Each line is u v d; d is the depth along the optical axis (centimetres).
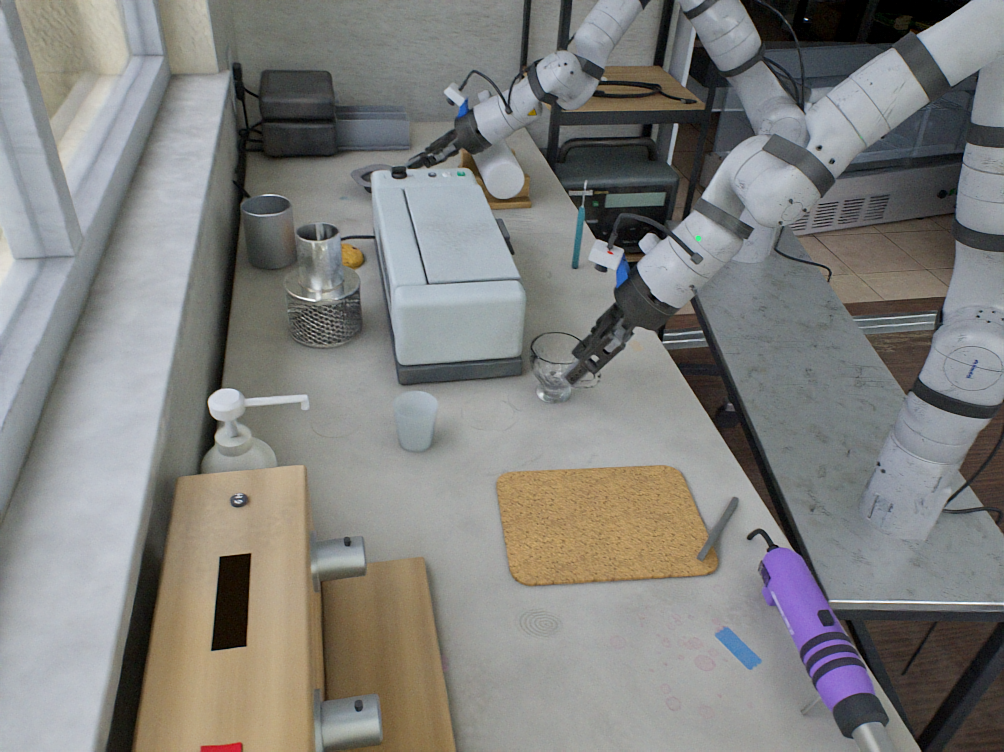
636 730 70.3
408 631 75.2
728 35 144.7
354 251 133.7
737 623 79.9
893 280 296.4
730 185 88.7
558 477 94.6
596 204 190.3
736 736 70.3
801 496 115.0
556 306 126.1
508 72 201.2
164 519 76.4
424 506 90.3
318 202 151.3
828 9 544.0
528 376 111.0
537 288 130.2
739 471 97.8
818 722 71.8
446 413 103.6
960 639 170.2
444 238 113.4
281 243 128.6
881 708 66.9
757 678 75.1
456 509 90.2
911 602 100.9
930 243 323.1
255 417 100.9
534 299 127.4
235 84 166.1
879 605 101.0
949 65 76.1
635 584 83.1
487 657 75.3
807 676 75.5
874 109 79.1
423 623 76.0
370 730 54.9
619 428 103.1
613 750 68.7
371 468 94.7
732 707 72.5
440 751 66.2
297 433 99.0
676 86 192.2
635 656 76.2
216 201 129.8
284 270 130.4
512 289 103.2
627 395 108.7
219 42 151.3
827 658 70.5
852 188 313.2
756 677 75.1
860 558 106.2
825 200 312.6
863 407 132.7
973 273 93.4
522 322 105.3
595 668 75.0
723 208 89.5
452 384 108.6
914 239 325.3
